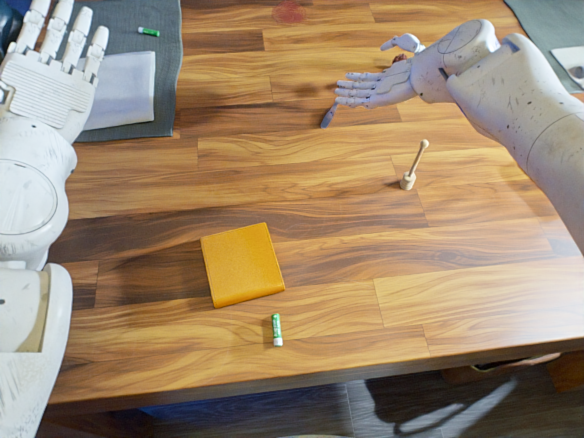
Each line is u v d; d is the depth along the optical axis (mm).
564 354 1342
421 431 1217
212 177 720
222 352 571
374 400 1257
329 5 984
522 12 987
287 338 583
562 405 1263
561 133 381
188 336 581
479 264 649
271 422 1219
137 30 915
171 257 641
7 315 269
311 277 631
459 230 680
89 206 684
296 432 1208
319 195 707
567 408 1259
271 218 682
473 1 1010
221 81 842
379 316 603
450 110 818
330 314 602
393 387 1278
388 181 726
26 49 401
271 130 778
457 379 1210
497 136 472
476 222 688
